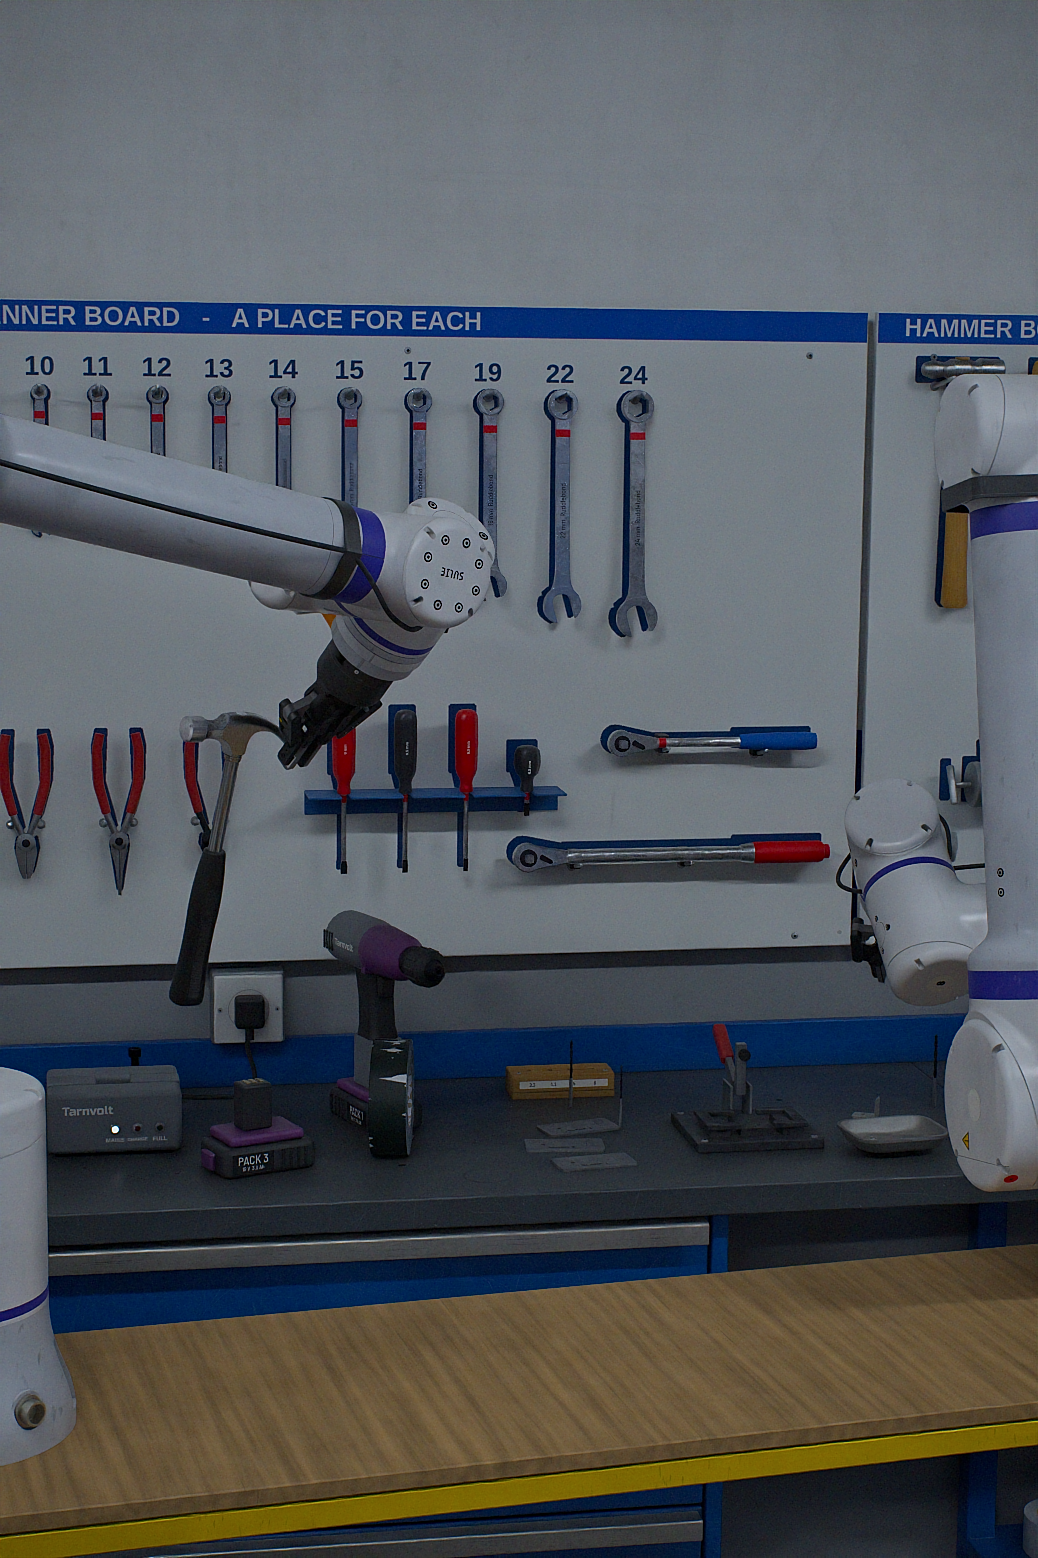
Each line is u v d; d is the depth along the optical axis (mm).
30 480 2137
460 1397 2253
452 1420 2203
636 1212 2918
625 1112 3216
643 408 3268
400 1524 2958
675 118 3255
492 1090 3309
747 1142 3057
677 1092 3309
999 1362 2347
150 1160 2999
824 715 3365
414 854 3298
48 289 3154
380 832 3286
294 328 3179
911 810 2819
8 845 3208
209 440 3181
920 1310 2476
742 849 3328
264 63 3160
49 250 3147
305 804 3260
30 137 3125
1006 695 2431
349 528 2340
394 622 2387
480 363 3224
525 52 3212
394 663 2627
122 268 3165
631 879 3351
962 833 3421
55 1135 2994
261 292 3198
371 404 3208
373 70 3184
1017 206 3347
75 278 3157
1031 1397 2267
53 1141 2995
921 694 3384
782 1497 3545
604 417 3261
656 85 3246
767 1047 3428
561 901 3339
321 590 2353
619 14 3225
